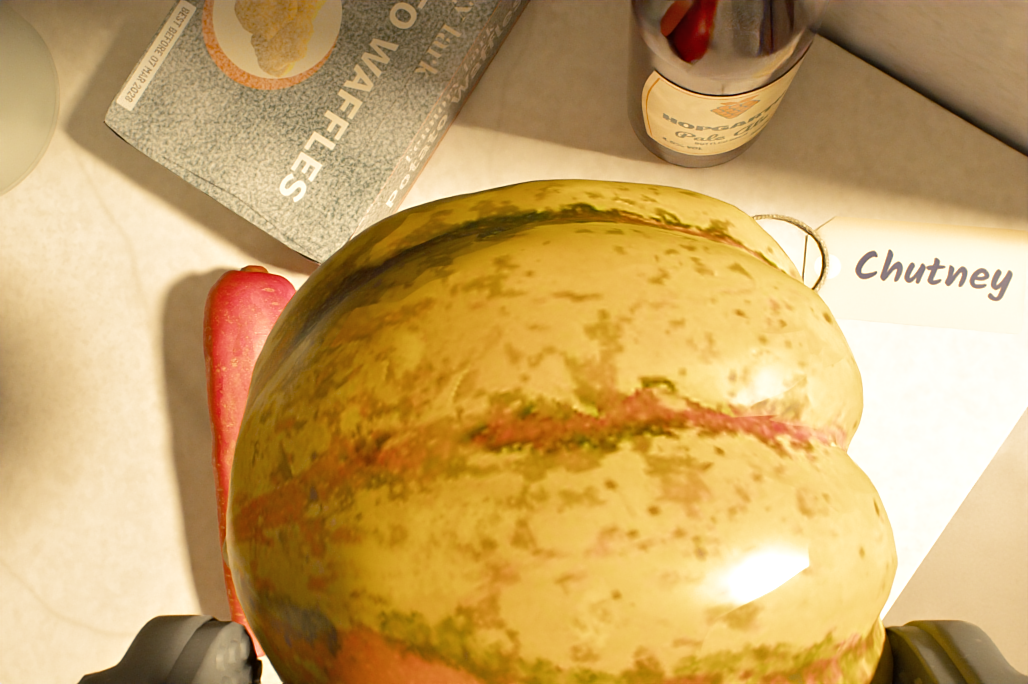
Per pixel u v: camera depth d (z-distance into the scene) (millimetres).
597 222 125
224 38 412
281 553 120
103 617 439
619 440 105
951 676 110
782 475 107
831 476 110
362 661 111
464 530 104
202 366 441
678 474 104
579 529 101
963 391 408
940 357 409
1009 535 1265
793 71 329
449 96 410
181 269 445
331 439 116
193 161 410
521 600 101
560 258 116
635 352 109
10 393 449
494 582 102
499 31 420
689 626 100
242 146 408
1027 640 1256
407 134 402
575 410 107
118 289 447
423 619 105
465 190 434
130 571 439
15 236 454
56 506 444
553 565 101
